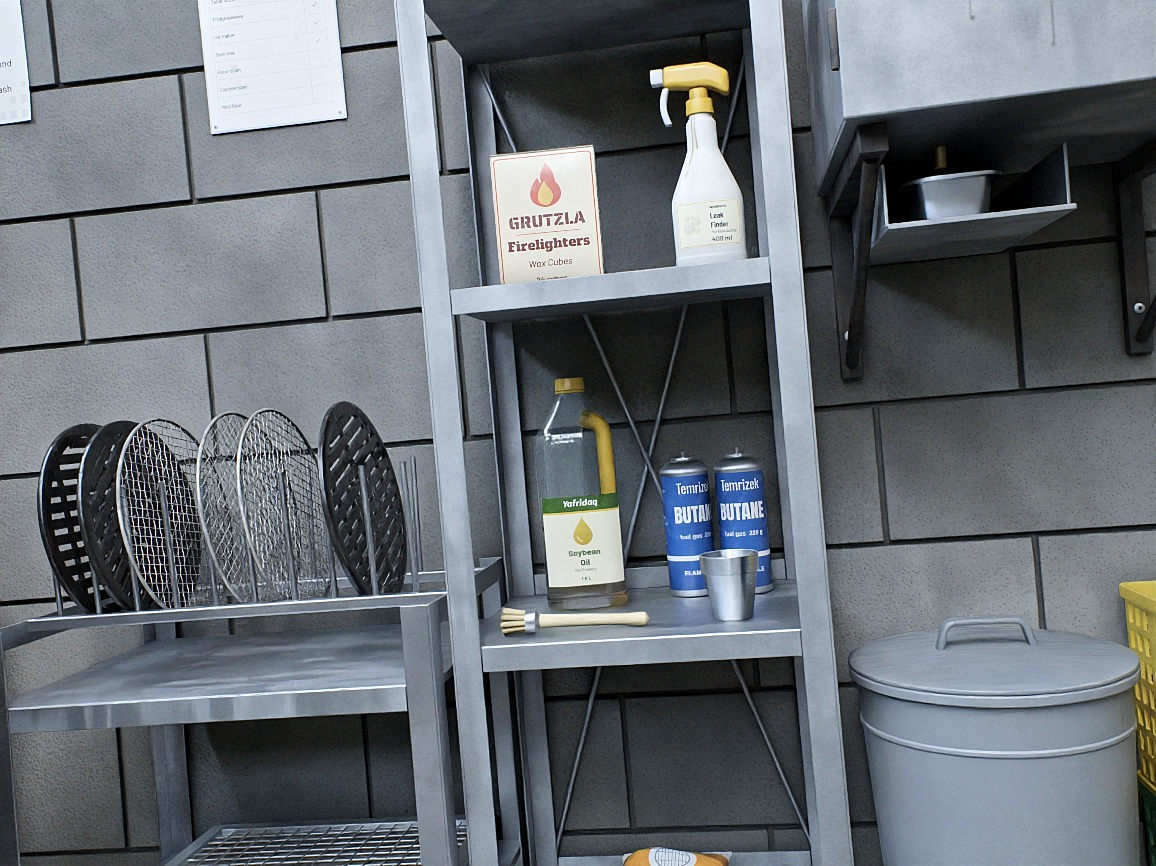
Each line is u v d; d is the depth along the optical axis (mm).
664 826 1615
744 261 1224
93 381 1725
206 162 1691
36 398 1739
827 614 1221
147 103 1700
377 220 1654
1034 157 1411
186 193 1695
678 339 1586
